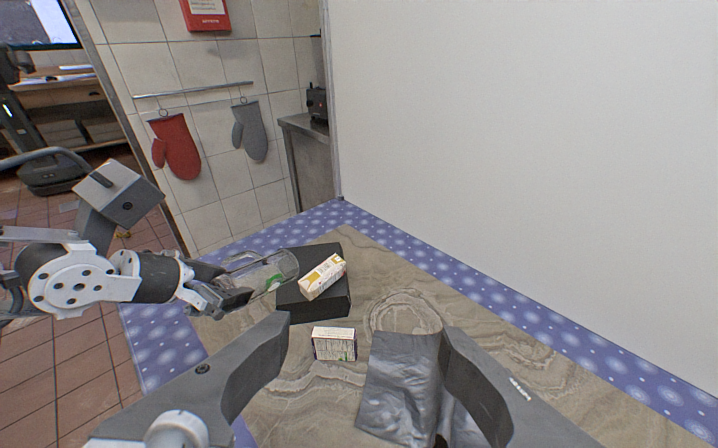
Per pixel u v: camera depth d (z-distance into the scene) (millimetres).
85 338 1502
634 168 479
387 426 481
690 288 487
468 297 723
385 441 472
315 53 1465
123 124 1235
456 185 743
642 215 495
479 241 759
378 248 886
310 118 1654
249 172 1704
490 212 703
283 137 1737
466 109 645
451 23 597
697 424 486
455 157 713
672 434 473
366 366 577
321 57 1460
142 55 1190
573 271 615
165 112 1318
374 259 844
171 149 1320
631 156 475
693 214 449
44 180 2726
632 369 565
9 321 243
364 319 671
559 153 548
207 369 117
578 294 627
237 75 1456
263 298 729
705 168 422
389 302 711
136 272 299
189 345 626
